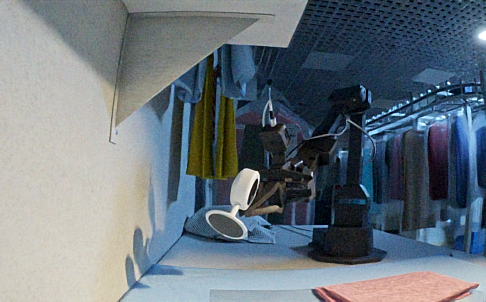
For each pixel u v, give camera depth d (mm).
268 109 1667
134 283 492
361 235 734
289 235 1165
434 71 4001
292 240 1052
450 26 2713
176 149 949
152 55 418
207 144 945
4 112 171
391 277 511
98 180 357
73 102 283
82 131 308
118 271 417
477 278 431
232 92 810
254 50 4029
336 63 4194
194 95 726
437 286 406
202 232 1095
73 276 273
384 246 878
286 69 4579
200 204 1887
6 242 169
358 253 727
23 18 177
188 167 906
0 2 145
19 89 188
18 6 167
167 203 822
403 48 3448
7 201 175
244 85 800
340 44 3601
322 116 7568
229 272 621
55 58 237
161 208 744
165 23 425
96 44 323
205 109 925
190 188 1348
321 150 667
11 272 169
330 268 652
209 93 976
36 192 217
